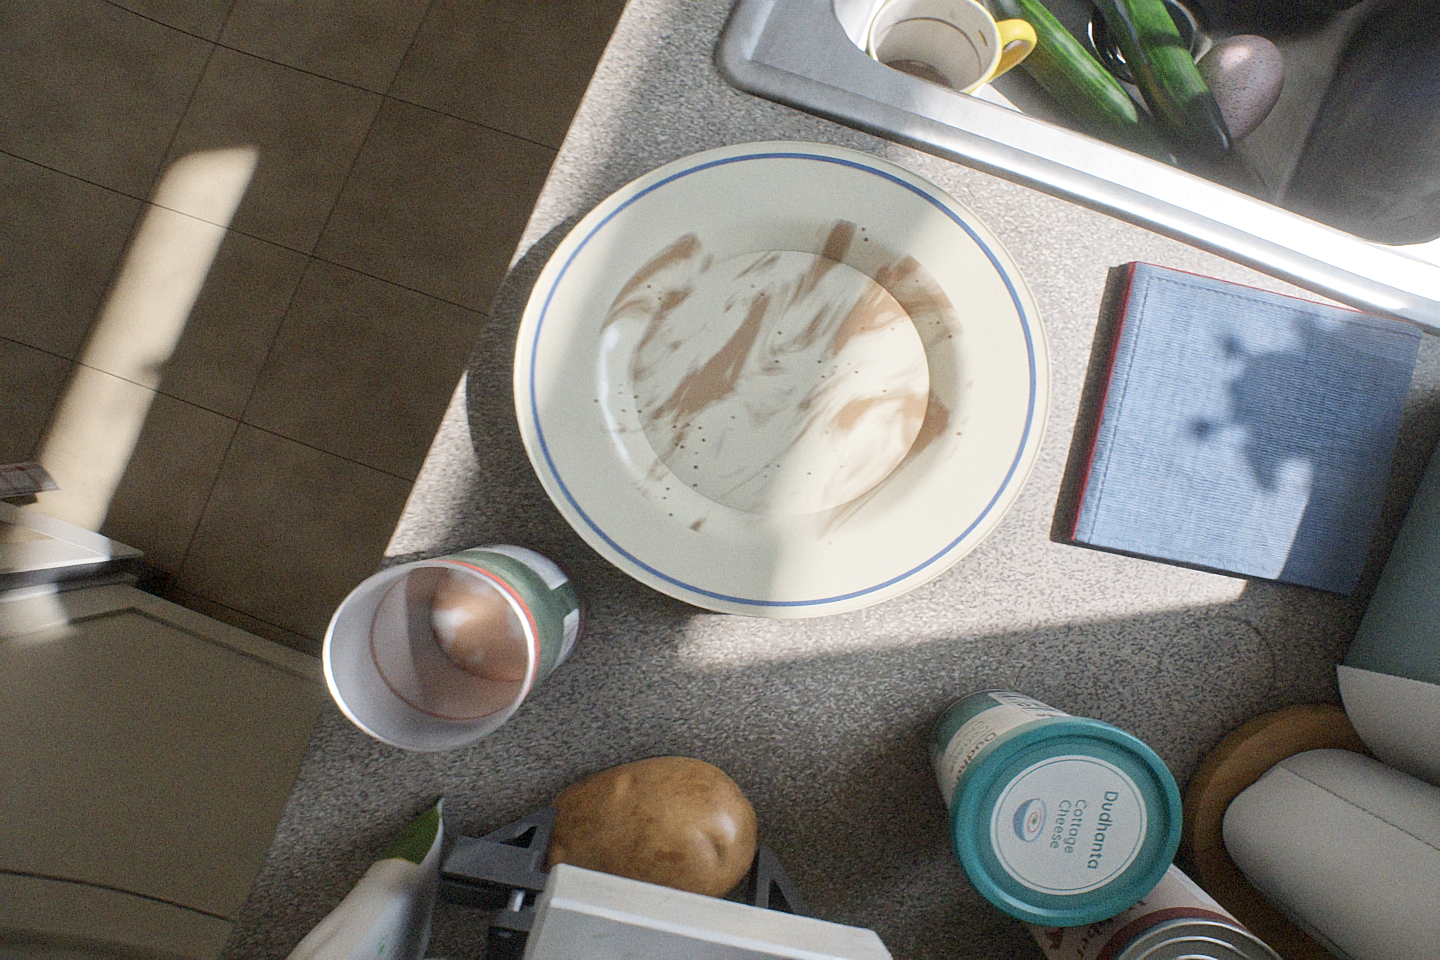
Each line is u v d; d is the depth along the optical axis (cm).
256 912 41.5
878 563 39.0
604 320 39.7
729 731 41.8
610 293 39.7
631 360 40.8
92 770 72.9
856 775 41.8
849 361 41.0
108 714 82.7
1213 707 41.9
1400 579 40.1
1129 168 42.6
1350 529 41.2
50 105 135.3
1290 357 41.5
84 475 133.2
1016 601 42.1
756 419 40.9
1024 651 42.0
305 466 133.3
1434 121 48.9
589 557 42.1
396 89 135.4
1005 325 39.4
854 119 42.5
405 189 134.8
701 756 41.8
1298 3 59.3
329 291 134.3
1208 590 42.1
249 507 133.1
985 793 32.0
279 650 114.8
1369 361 41.4
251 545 132.9
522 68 135.5
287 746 89.9
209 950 56.5
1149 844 31.9
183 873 62.7
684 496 40.3
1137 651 42.0
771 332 41.0
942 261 39.6
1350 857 33.0
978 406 39.5
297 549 132.9
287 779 83.0
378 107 135.3
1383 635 39.6
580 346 39.5
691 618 42.0
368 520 133.0
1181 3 60.3
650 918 20.3
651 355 41.0
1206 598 42.1
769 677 41.9
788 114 42.9
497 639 41.8
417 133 135.1
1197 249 42.7
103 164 135.0
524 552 39.3
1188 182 42.6
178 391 133.7
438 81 135.4
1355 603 42.1
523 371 39.1
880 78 42.7
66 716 80.0
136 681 91.6
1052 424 42.4
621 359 40.4
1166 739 41.8
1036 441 39.0
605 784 37.9
